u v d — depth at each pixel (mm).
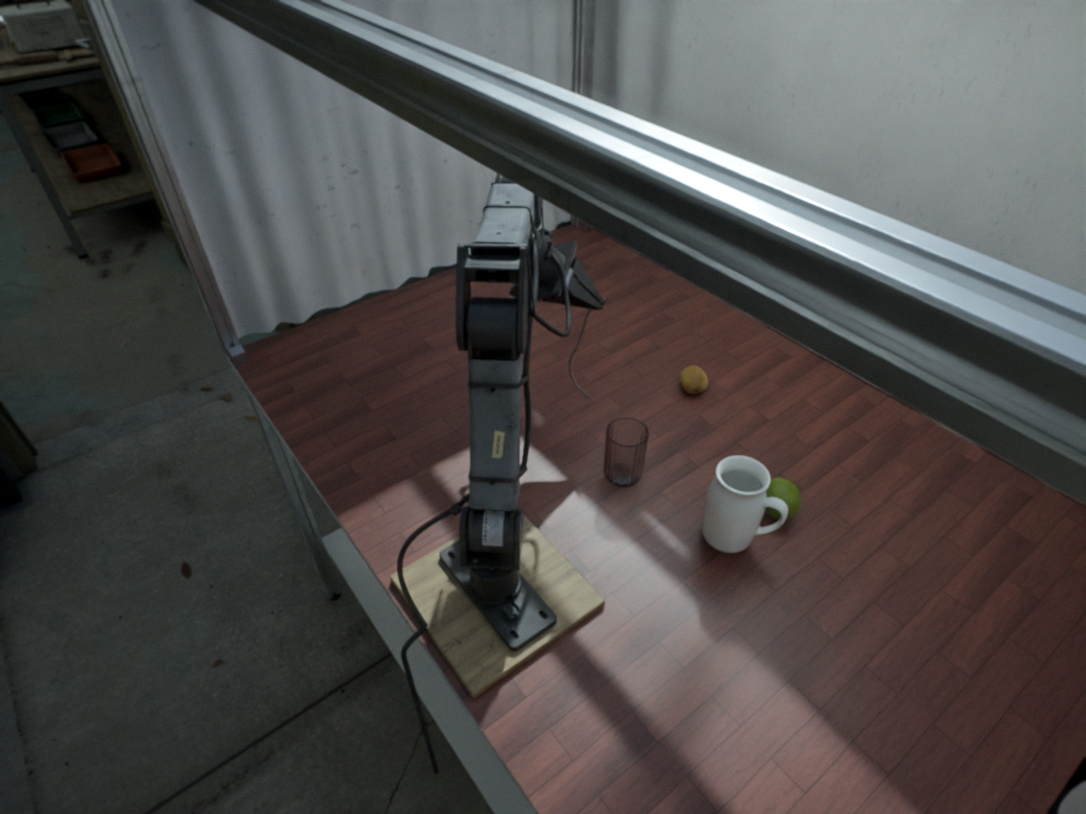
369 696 1726
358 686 1746
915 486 1091
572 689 846
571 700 835
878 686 846
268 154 1237
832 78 1121
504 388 795
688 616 920
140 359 2785
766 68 1204
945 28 951
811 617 918
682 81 1358
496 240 783
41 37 3084
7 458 2241
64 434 2458
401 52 306
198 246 1201
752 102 1256
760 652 881
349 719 1683
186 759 1615
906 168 1071
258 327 1414
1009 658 872
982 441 157
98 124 4163
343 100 1270
